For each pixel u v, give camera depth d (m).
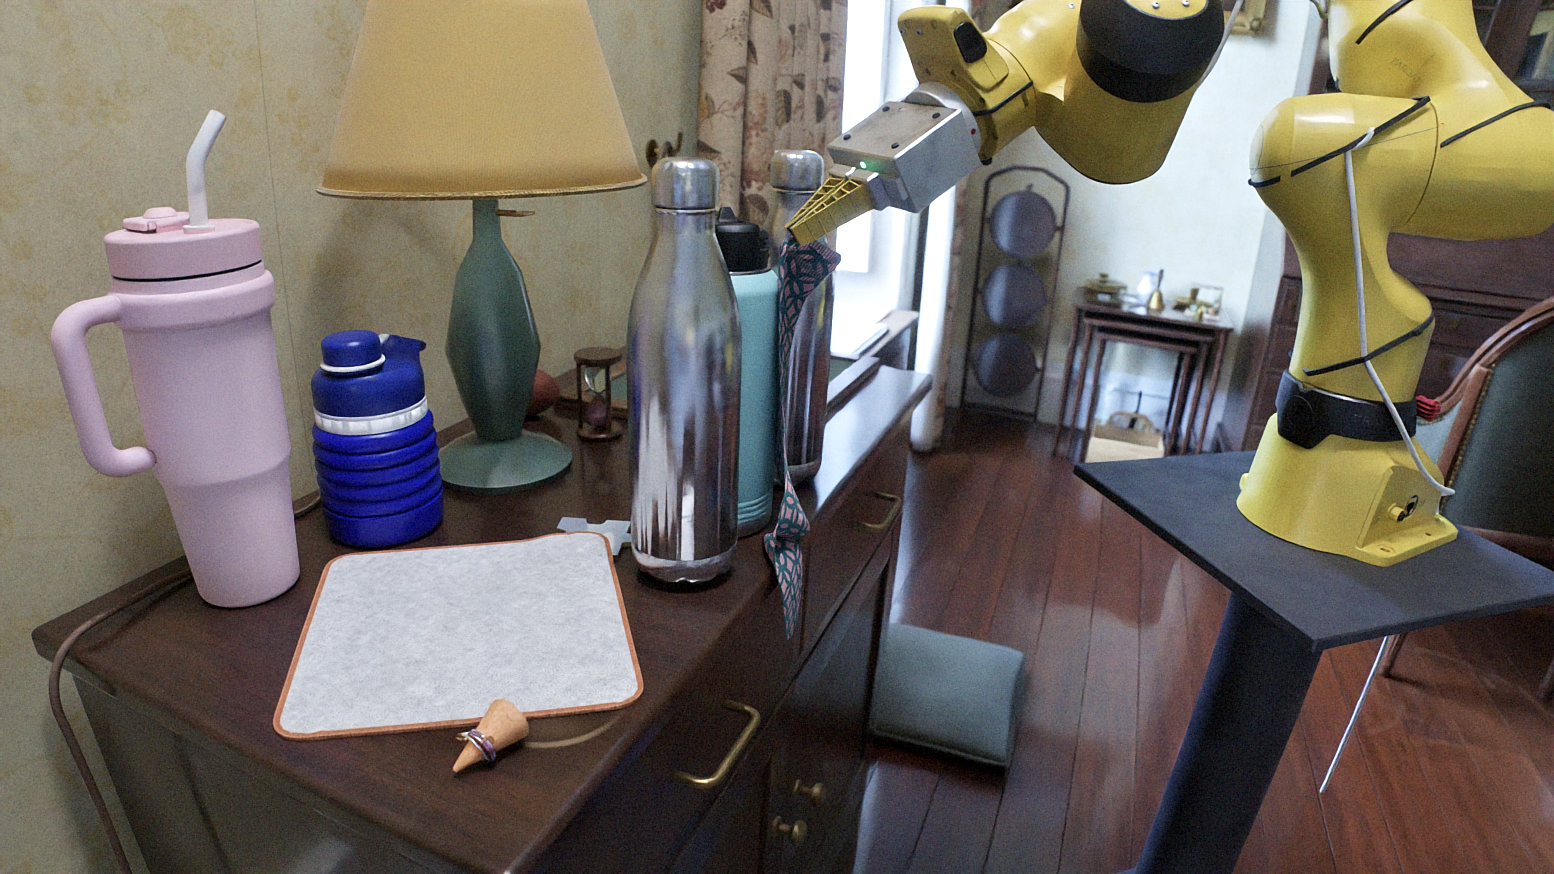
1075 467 0.882
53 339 0.457
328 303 0.782
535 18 0.616
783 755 0.881
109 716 0.566
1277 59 2.615
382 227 0.825
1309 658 0.774
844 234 2.801
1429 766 1.532
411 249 0.869
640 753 0.499
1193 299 2.872
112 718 0.565
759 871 0.909
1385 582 0.661
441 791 0.436
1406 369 0.656
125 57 0.554
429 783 0.440
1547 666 1.851
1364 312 0.640
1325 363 0.685
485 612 0.593
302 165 0.720
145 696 0.488
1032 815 1.442
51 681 0.507
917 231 2.914
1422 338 0.648
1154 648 1.925
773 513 0.762
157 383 0.500
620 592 0.627
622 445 0.896
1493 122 0.583
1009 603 2.102
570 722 0.495
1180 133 2.823
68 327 0.457
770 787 0.859
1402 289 0.640
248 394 0.531
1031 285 3.009
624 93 1.178
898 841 1.388
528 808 0.429
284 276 0.728
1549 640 1.956
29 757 0.577
